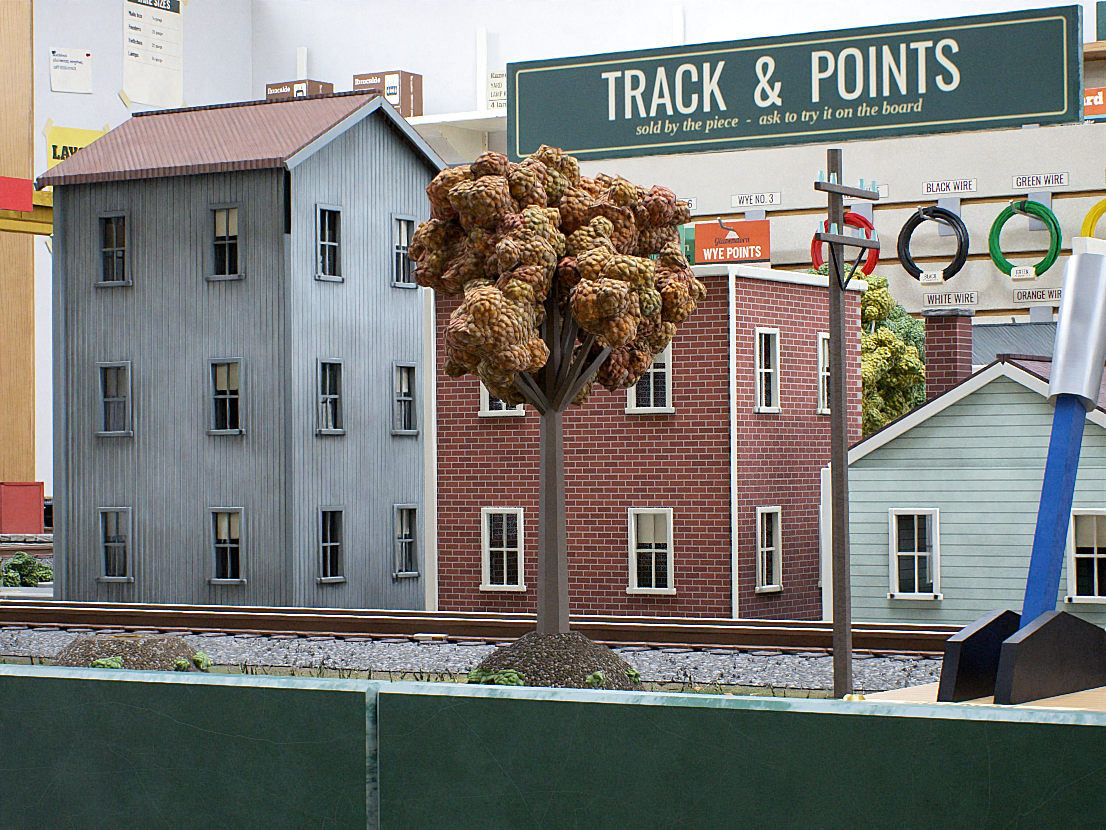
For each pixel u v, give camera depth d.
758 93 3.895
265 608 0.984
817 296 1.040
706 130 3.939
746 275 0.987
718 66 3.930
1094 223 3.487
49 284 6.115
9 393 6.083
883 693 0.652
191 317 1.116
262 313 1.096
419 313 1.172
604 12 6.215
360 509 1.132
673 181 3.886
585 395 0.749
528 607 1.021
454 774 0.655
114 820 0.712
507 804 0.647
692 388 0.985
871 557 0.946
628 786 0.629
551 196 0.736
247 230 1.101
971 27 3.721
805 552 1.027
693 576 0.984
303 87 6.437
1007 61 3.692
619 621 0.905
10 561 1.510
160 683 0.705
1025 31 3.679
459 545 1.038
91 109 6.246
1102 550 1.015
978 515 0.925
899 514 0.939
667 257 0.725
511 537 1.085
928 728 0.589
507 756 0.647
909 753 0.592
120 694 0.712
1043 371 0.928
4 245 6.097
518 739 0.646
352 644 0.897
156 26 6.444
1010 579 0.918
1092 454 0.907
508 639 0.883
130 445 1.132
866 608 0.946
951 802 0.586
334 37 6.623
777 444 1.009
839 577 0.756
